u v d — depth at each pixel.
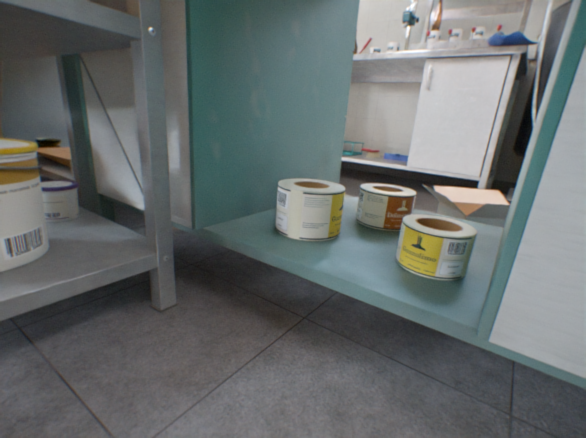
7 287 0.491
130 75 0.695
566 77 0.295
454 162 2.016
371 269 0.560
